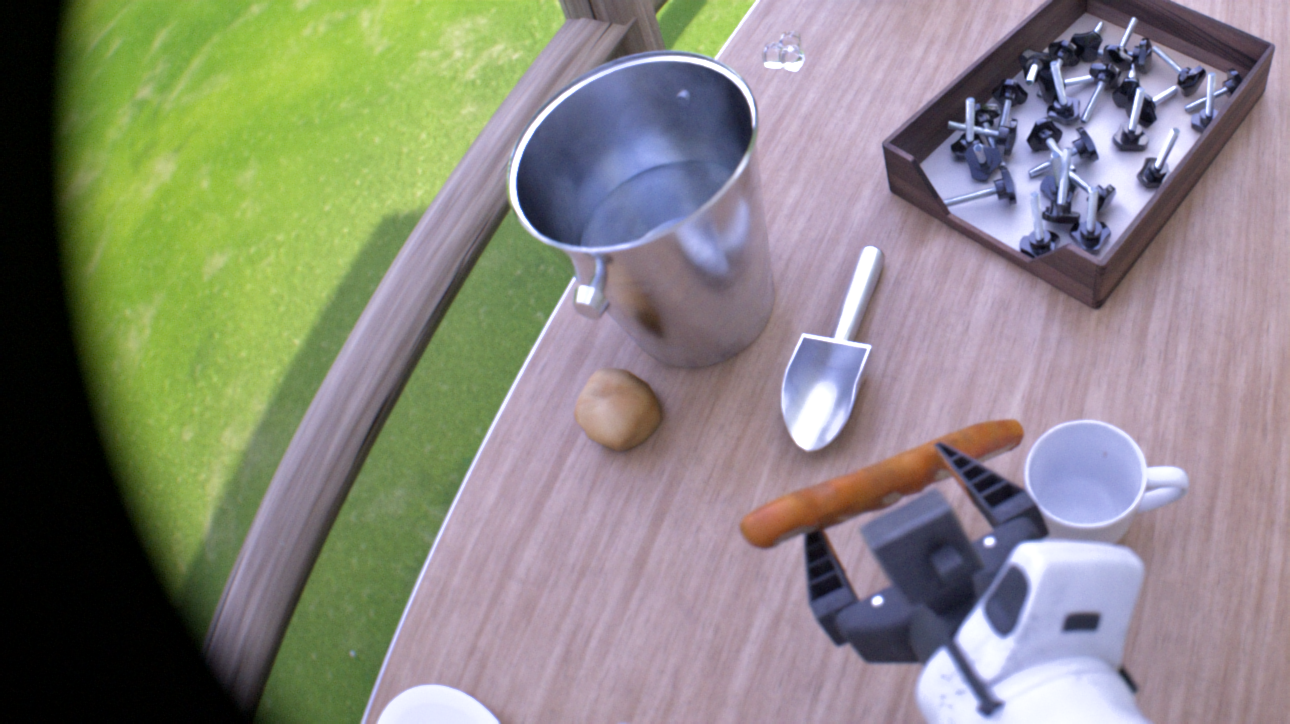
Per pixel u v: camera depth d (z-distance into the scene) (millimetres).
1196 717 503
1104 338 734
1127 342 731
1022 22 929
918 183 804
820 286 770
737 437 660
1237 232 814
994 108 884
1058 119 903
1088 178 857
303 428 595
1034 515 449
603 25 1008
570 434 649
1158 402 690
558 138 651
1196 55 978
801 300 759
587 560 570
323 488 568
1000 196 814
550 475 619
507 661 496
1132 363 716
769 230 814
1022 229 812
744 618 551
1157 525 613
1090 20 1031
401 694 439
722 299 646
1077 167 867
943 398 693
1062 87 888
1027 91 944
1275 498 625
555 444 640
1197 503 625
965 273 782
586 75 661
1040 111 922
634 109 699
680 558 581
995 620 334
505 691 477
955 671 331
